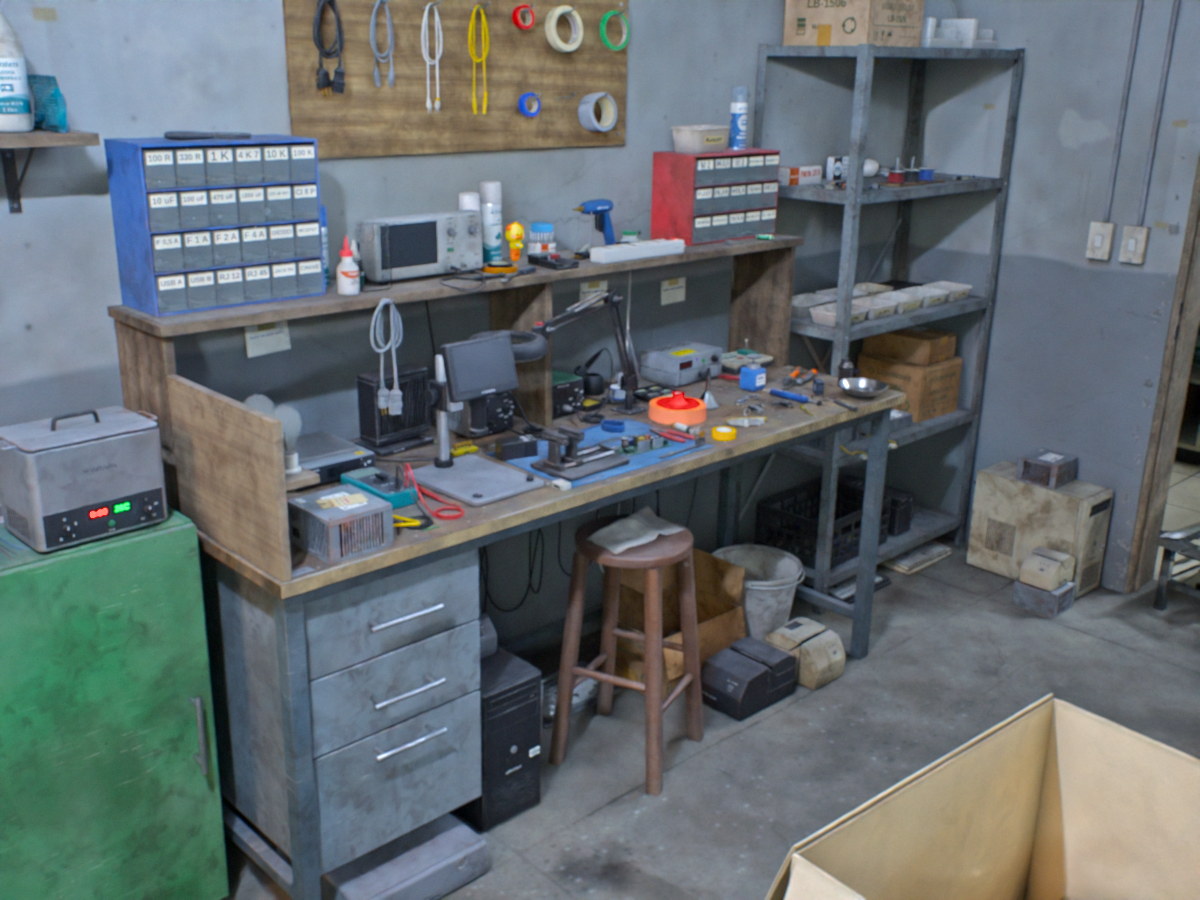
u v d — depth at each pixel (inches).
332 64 106.60
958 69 166.61
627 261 122.15
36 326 95.12
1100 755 53.24
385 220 105.08
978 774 51.21
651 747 116.28
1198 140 146.02
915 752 125.45
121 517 85.70
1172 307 152.10
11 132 85.09
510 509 98.09
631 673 136.66
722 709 131.63
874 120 165.44
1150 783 51.66
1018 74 157.72
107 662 86.59
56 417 84.03
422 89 113.58
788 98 151.72
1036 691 138.17
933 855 50.40
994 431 173.65
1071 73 155.46
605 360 140.21
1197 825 50.35
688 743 126.25
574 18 122.29
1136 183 152.26
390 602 93.13
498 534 98.54
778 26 147.16
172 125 98.73
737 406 128.56
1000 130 163.91
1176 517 192.39
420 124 114.34
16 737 83.31
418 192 116.73
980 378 170.57
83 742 86.82
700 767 122.02
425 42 112.61
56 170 93.40
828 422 125.56
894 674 141.31
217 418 86.14
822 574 154.33
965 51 148.16
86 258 96.51
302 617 86.81
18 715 83.03
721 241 136.08
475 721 102.75
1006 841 54.74
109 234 97.31
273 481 81.68
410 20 110.96
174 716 91.41
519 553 138.03
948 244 173.01
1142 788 51.99
